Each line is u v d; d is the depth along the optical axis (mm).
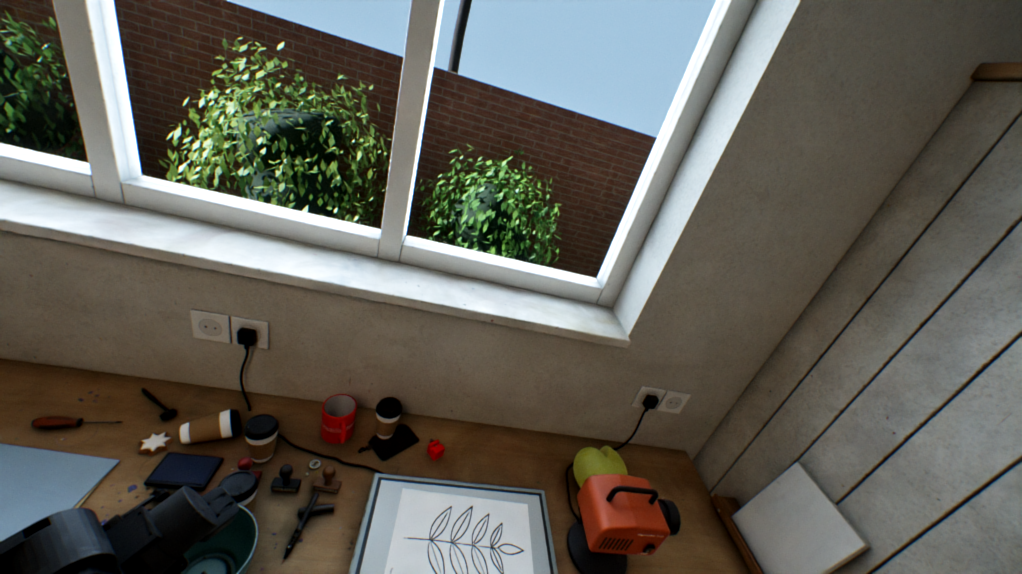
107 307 897
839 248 981
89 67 789
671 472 1214
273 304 928
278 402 1039
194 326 930
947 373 751
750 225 929
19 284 854
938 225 811
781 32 742
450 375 1080
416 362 1048
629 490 813
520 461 1092
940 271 793
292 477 881
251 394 1038
